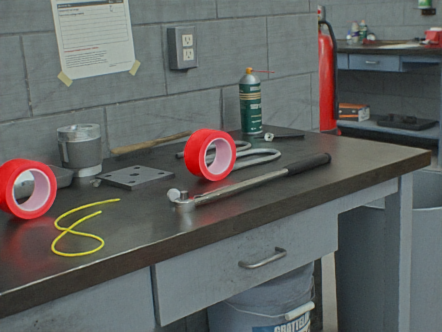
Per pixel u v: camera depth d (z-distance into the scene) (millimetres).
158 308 1078
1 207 1158
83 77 1574
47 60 1505
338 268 2001
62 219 1156
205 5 1783
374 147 1574
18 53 1457
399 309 1606
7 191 1123
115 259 971
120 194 1295
